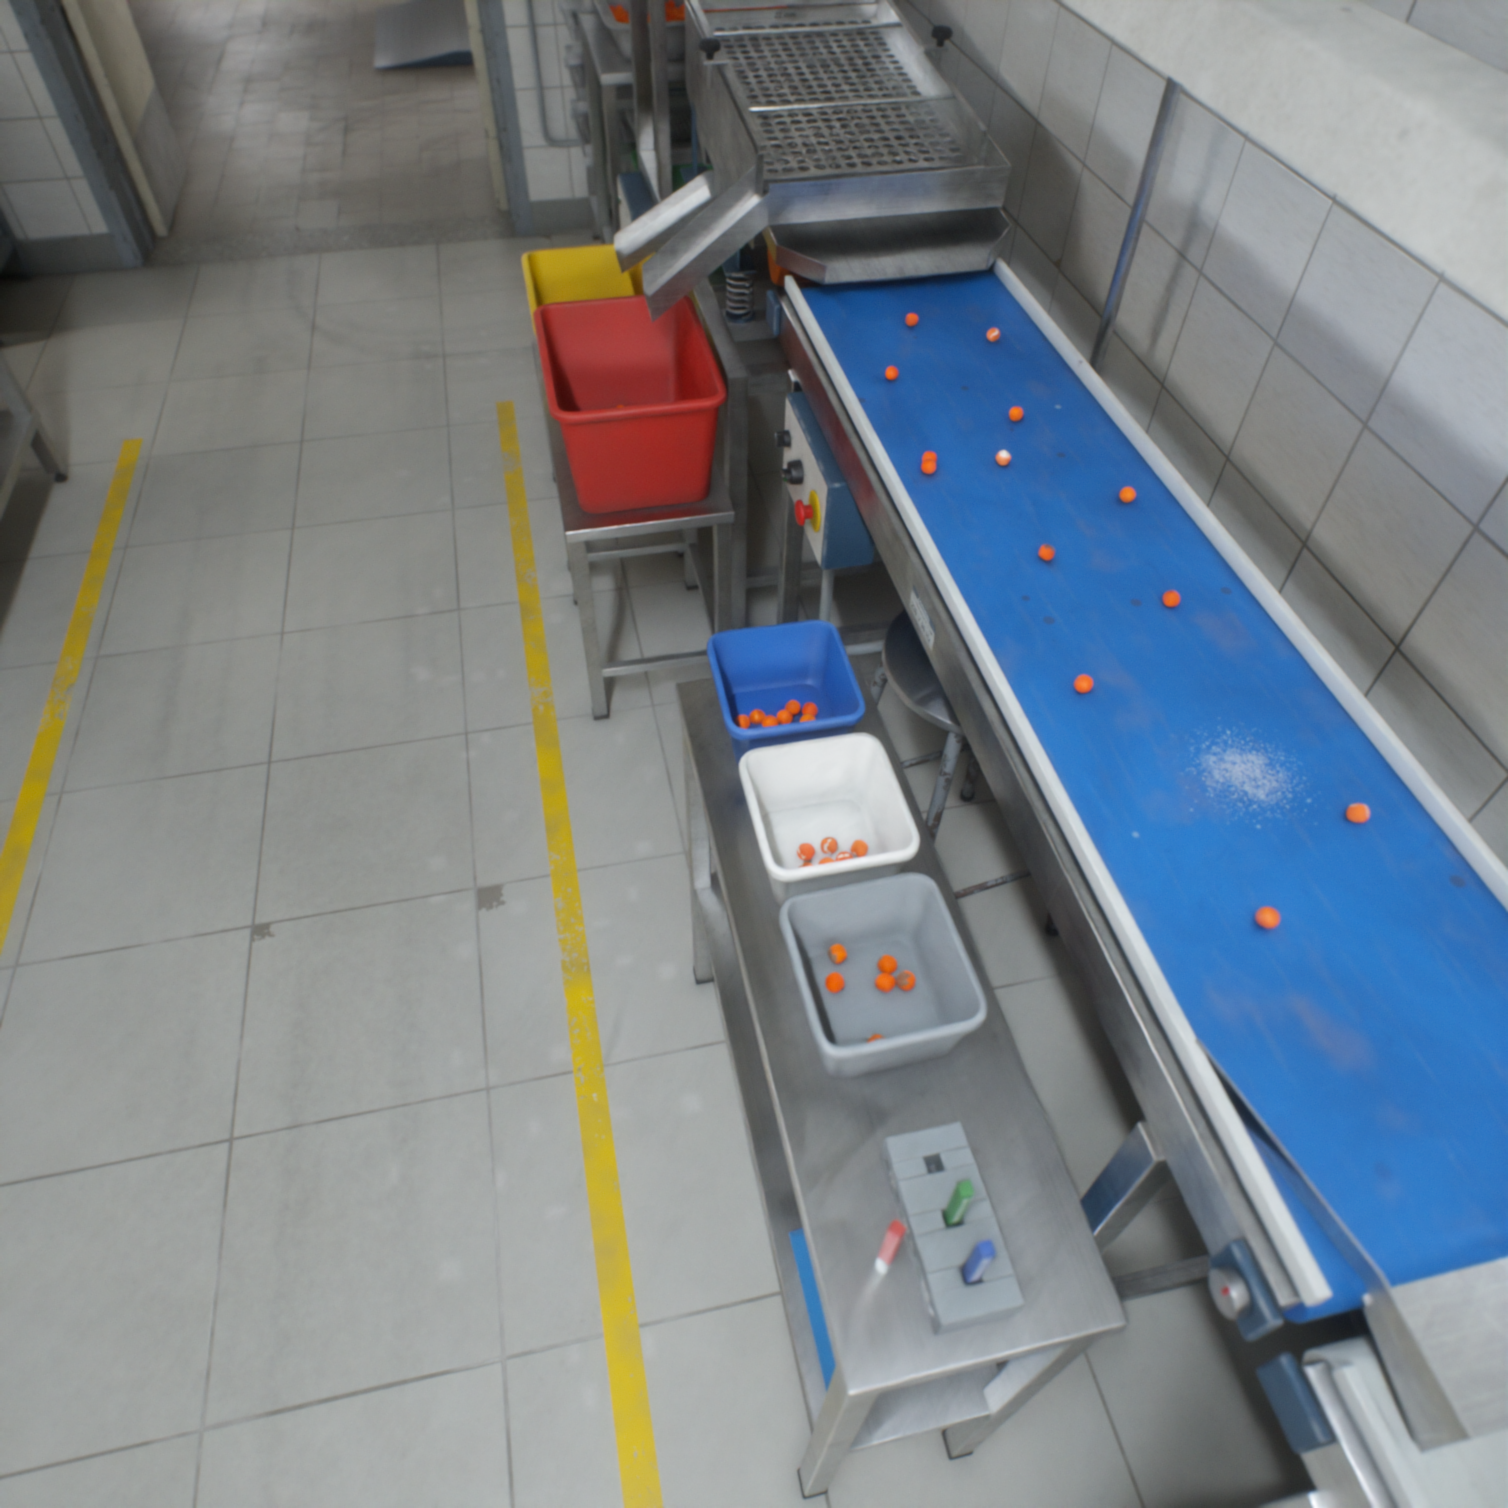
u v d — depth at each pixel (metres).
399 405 3.065
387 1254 1.560
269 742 2.212
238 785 2.135
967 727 1.193
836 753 1.165
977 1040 1.020
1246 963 0.931
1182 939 0.946
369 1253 1.560
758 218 1.718
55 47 3.142
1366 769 1.081
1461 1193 0.804
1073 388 1.558
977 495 1.381
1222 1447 1.415
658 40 2.201
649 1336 1.493
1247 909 0.968
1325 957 0.936
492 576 2.571
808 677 1.331
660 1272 1.548
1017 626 1.216
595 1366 1.468
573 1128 1.686
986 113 2.067
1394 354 1.187
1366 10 0.795
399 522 2.706
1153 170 1.436
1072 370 1.592
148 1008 1.813
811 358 1.613
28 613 2.462
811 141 1.858
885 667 1.533
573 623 2.465
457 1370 1.464
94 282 3.536
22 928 1.913
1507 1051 0.880
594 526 1.895
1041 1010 1.832
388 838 2.054
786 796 1.196
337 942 1.902
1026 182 1.953
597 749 2.211
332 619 2.462
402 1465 1.390
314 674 2.344
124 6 3.701
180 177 4.031
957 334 1.659
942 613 1.235
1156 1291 1.377
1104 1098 1.730
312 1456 1.396
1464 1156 0.822
